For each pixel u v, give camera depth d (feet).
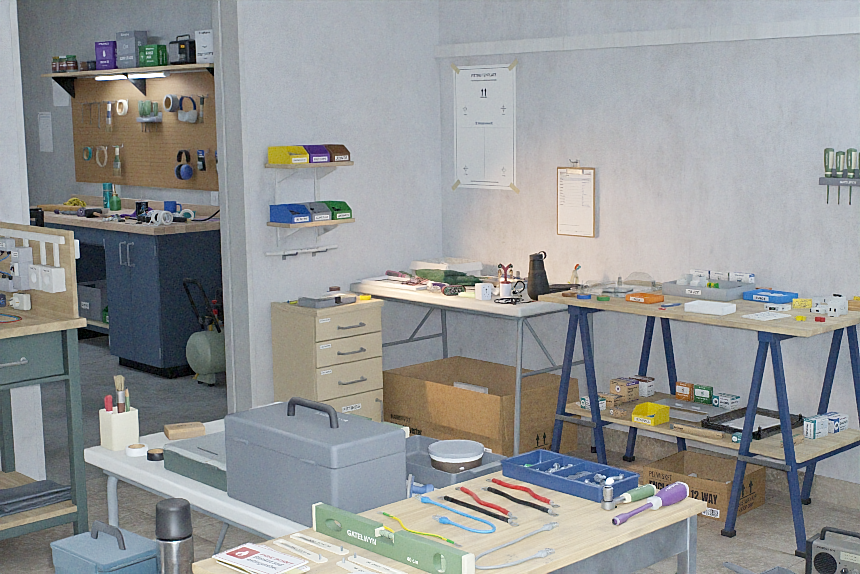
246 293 18.263
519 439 17.271
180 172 25.835
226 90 18.067
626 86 17.694
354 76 19.218
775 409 16.491
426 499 8.048
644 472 16.037
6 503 13.956
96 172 29.037
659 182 17.458
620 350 18.300
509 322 19.895
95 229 25.165
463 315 20.653
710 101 16.703
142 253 23.909
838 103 15.359
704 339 17.195
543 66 18.784
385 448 8.242
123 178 28.157
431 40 20.242
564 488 8.229
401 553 7.021
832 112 15.431
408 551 6.976
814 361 15.992
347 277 19.503
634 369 18.148
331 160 18.340
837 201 15.513
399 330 20.364
